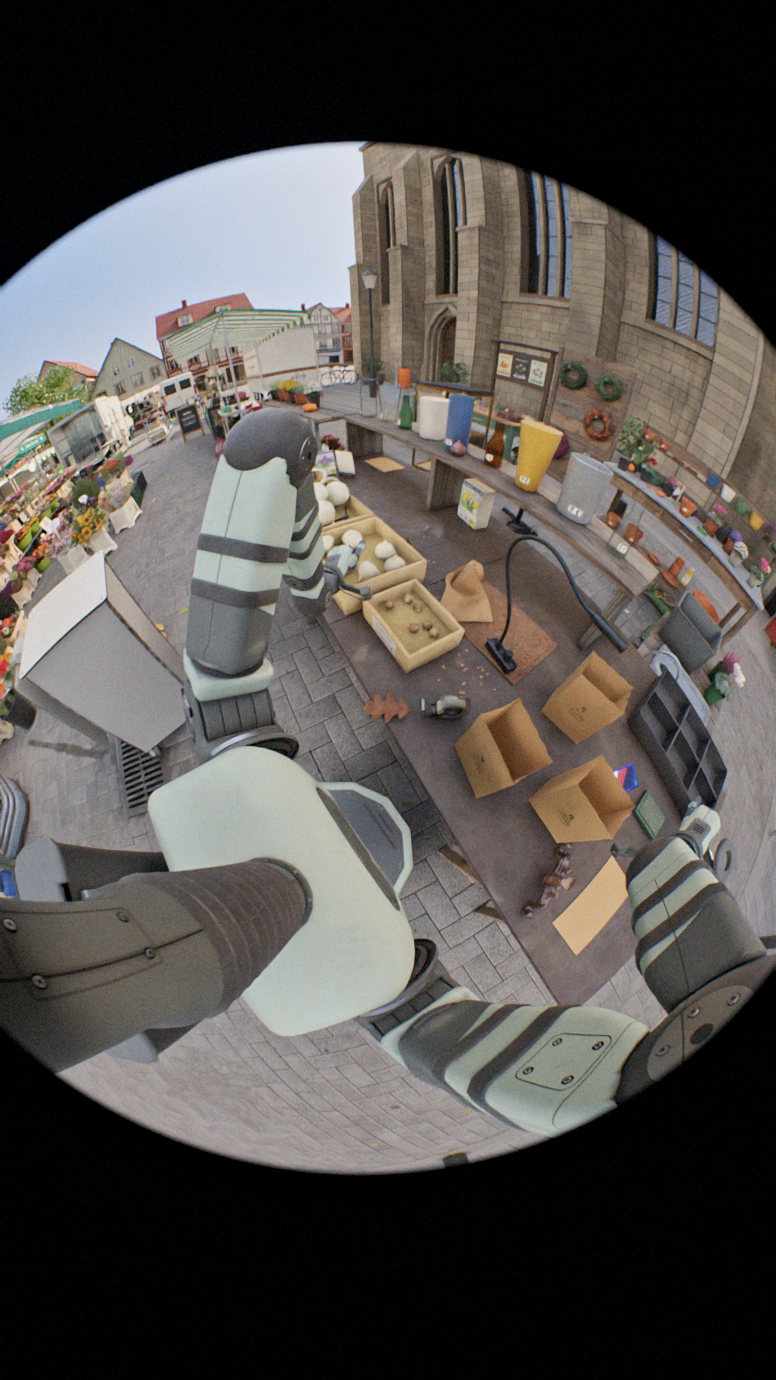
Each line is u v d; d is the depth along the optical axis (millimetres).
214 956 54
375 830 890
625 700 402
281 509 237
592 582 1884
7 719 1083
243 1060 361
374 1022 124
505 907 359
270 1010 109
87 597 684
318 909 167
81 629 661
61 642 619
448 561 833
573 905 331
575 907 327
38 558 2448
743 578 793
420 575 740
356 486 1133
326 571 535
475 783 475
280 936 102
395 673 632
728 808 752
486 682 610
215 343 3367
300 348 5846
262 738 267
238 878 112
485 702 585
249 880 119
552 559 2024
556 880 335
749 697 1144
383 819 909
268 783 228
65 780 1139
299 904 147
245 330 2624
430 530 926
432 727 562
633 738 502
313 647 1611
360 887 192
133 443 8021
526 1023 53
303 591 462
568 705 490
